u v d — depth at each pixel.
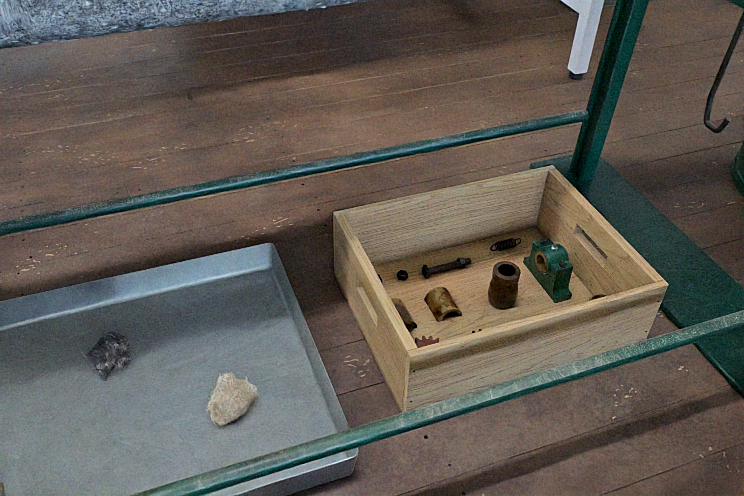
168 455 1.091
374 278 1.167
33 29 0.843
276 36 2.199
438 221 1.392
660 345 1.030
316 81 1.989
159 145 1.735
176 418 1.141
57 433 1.117
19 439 1.108
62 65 2.034
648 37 2.238
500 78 2.020
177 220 1.522
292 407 1.161
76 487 1.048
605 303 1.138
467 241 1.459
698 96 1.963
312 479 1.035
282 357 1.239
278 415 1.149
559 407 1.176
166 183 1.620
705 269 1.413
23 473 1.064
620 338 1.224
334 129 1.804
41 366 1.215
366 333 1.257
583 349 1.204
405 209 1.341
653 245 1.465
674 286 1.375
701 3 2.448
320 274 1.405
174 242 1.469
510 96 1.945
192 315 1.310
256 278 1.386
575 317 1.133
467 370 1.120
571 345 1.182
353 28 2.251
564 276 1.323
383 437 0.916
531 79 2.019
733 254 1.470
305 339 1.241
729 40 2.234
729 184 1.655
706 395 1.199
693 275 1.399
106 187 1.605
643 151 1.753
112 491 1.045
